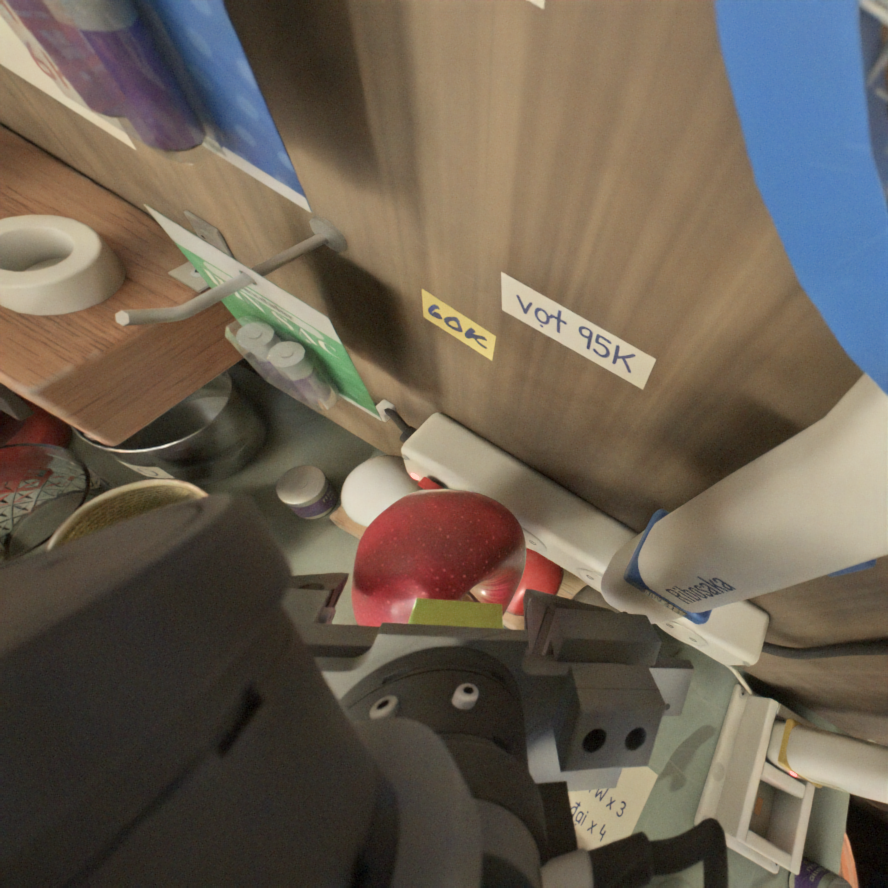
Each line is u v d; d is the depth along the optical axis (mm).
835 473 104
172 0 108
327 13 137
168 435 441
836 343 144
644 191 135
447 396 303
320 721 57
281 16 144
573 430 262
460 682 135
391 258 215
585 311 184
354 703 130
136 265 275
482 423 311
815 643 343
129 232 282
